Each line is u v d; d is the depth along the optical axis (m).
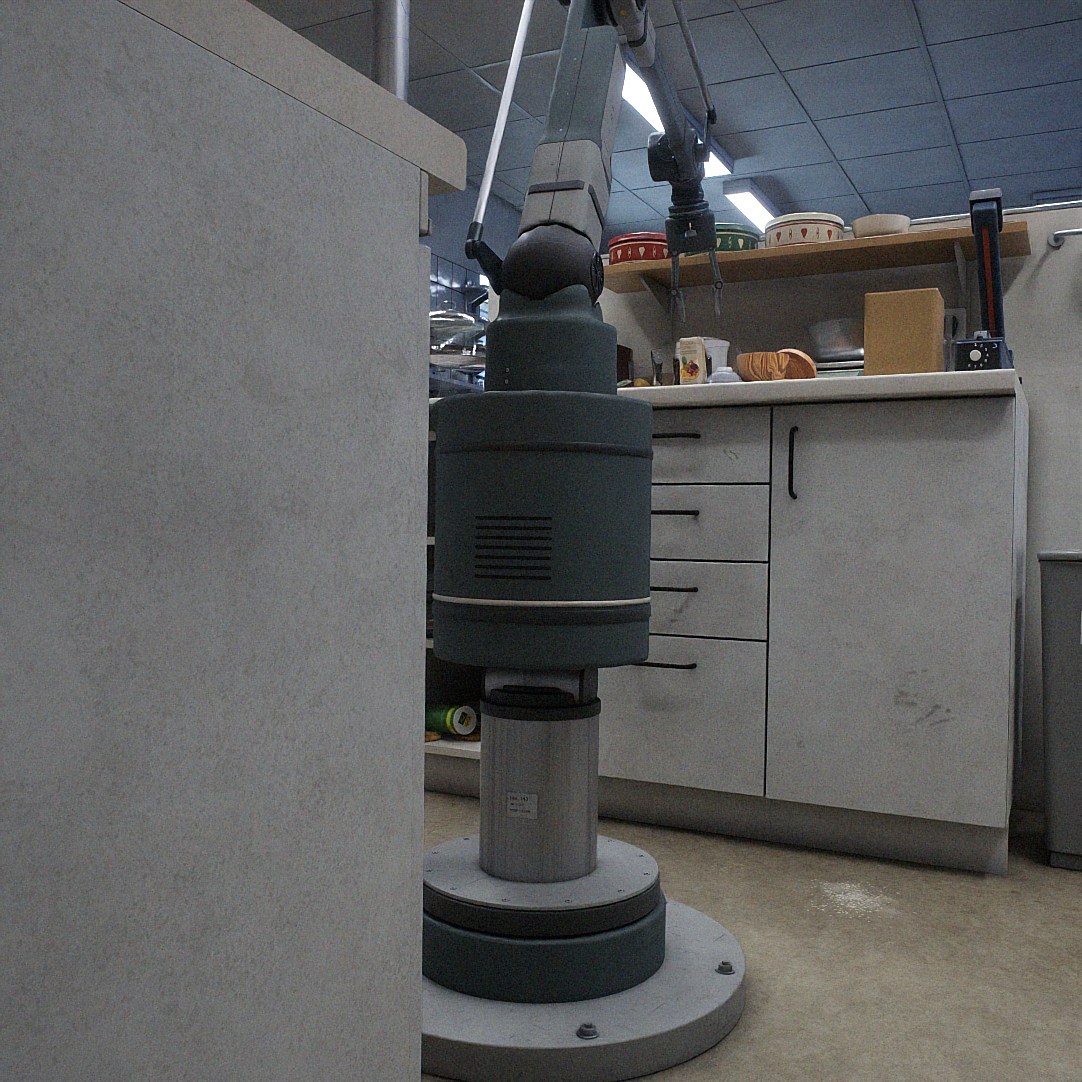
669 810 2.171
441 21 4.080
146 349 0.508
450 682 2.779
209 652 0.550
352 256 0.651
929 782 1.872
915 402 1.879
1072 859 1.909
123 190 0.494
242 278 0.566
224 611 0.559
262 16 0.575
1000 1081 1.163
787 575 1.987
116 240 0.491
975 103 4.769
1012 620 1.846
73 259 0.470
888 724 1.904
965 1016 1.322
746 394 1.979
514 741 1.342
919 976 1.443
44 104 0.455
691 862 1.934
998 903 1.733
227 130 0.553
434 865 1.401
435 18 4.056
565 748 1.342
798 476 1.976
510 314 1.387
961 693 1.847
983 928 1.622
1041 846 2.054
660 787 2.180
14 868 0.449
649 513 1.372
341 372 0.644
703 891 1.779
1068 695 1.892
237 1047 0.573
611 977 1.271
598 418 1.280
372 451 0.674
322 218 0.625
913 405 1.881
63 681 0.470
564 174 1.446
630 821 2.202
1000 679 1.818
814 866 1.919
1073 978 1.438
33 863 0.457
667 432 2.095
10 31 0.439
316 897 0.632
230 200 0.557
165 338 0.519
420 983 0.739
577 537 1.272
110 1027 0.496
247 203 0.568
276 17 4.059
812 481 1.964
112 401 0.491
